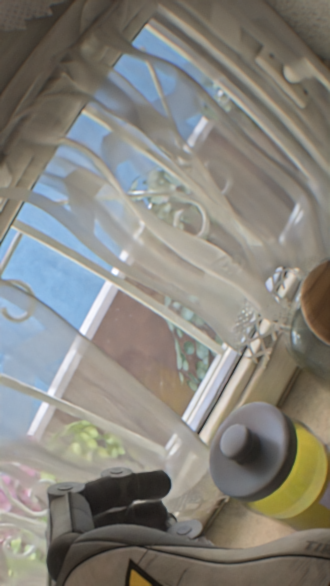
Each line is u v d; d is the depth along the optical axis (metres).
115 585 0.114
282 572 0.088
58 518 0.161
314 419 0.400
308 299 0.269
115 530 0.125
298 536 0.094
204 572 0.102
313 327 0.271
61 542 0.135
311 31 0.202
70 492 0.175
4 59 0.205
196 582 0.101
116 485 0.193
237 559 0.100
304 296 0.271
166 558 0.109
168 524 0.215
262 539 0.418
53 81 0.194
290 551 0.090
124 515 0.209
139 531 0.121
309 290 0.268
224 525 0.466
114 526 0.128
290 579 0.086
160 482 0.196
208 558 0.105
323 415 0.391
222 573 0.099
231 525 0.458
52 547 0.136
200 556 0.106
